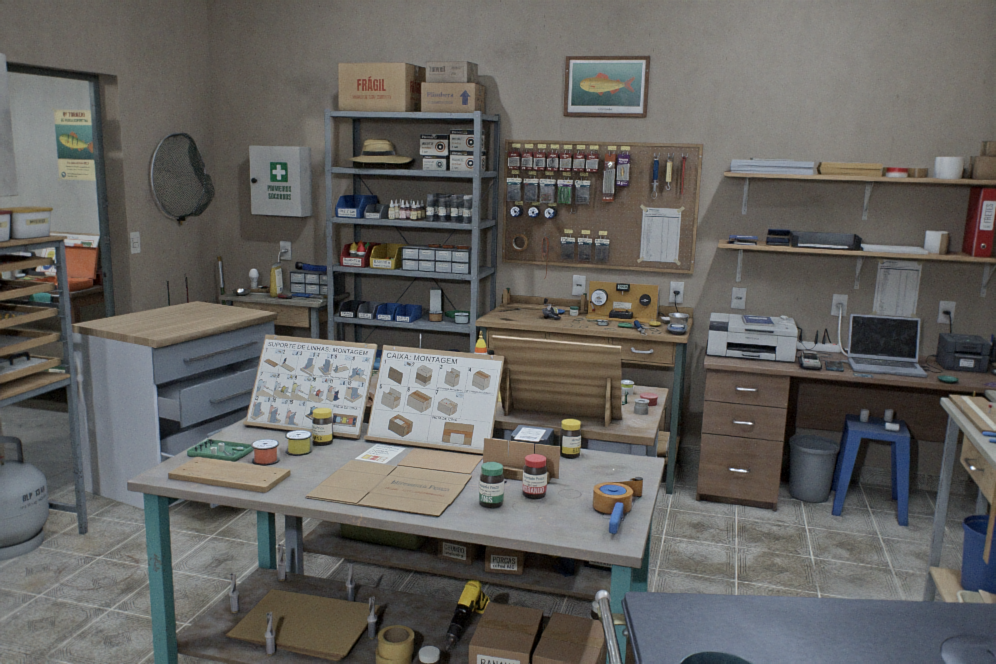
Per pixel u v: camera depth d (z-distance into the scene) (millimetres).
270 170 5148
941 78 4225
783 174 4268
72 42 4195
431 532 2204
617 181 4668
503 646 2459
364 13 4955
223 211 5463
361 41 4993
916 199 4362
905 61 4253
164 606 2541
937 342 4469
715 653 1543
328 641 2639
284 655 2608
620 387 2825
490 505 2317
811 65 4372
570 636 2518
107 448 4178
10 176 3535
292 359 2972
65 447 4926
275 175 5146
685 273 4726
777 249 4347
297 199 5138
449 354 2844
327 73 5089
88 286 5332
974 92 4198
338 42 5032
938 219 4353
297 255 5382
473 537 2173
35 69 4135
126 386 4028
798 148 4466
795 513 4276
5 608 3230
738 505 4356
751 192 4572
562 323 4531
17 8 3863
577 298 4947
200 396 3963
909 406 4504
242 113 5291
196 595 3358
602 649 2493
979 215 4079
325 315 5197
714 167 4598
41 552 3673
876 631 1702
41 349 6082
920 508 4377
